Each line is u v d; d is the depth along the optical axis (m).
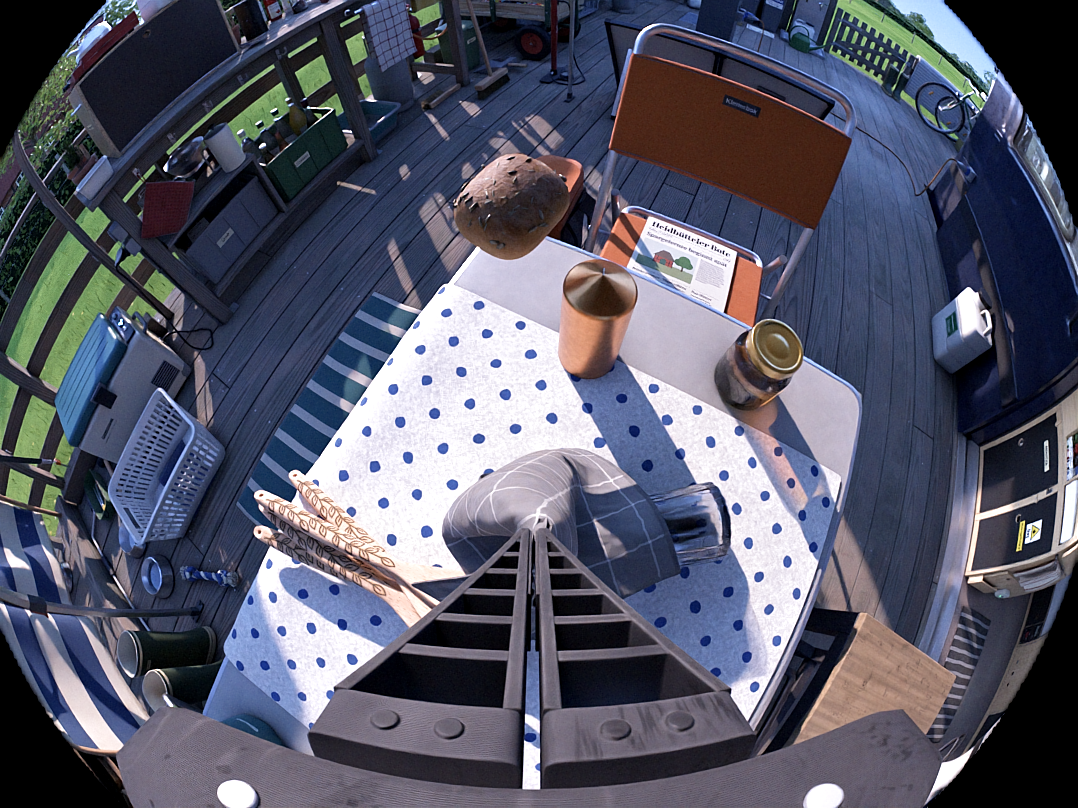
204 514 1.102
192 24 0.605
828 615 0.472
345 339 1.315
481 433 0.450
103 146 0.666
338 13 1.009
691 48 1.270
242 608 0.380
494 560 0.123
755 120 0.585
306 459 1.166
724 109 0.599
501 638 0.083
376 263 1.440
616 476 0.392
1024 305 0.699
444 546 0.406
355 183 1.640
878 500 1.030
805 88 1.109
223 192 1.315
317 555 0.365
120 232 0.774
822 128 0.529
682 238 0.848
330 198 1.614
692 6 2.747
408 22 1.244
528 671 0.355
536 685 0.348
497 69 1.953
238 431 1.211
